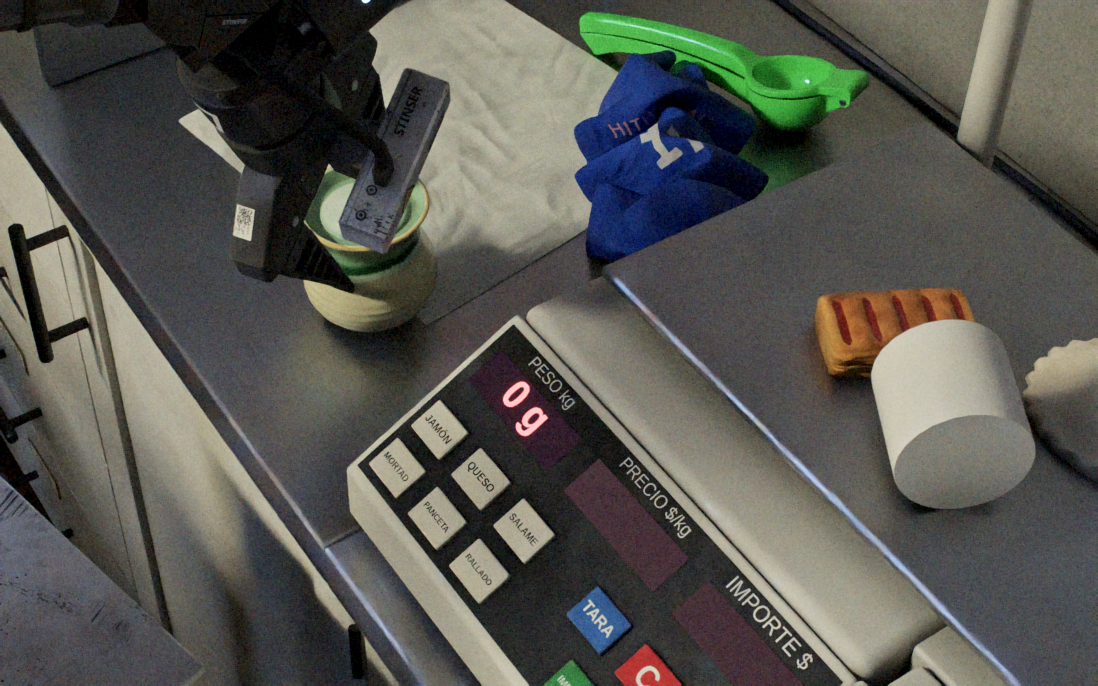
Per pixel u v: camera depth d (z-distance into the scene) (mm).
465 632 881
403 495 922
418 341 1081
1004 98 1001
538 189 1183
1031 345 907
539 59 1284
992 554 811
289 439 1023
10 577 968
